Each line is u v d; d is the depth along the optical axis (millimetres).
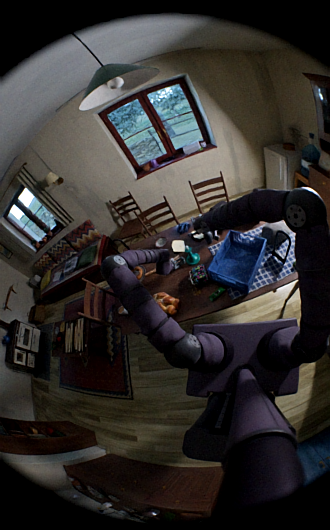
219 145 1651
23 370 1962
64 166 1506
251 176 2065
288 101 780
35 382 1991
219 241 1123
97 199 2067
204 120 1441
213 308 894
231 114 1259
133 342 1778
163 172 1927
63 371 1902
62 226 2280
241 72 674
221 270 988
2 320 1834
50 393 1735
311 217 190
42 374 2031
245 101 1065
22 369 1850
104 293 1532
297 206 203
